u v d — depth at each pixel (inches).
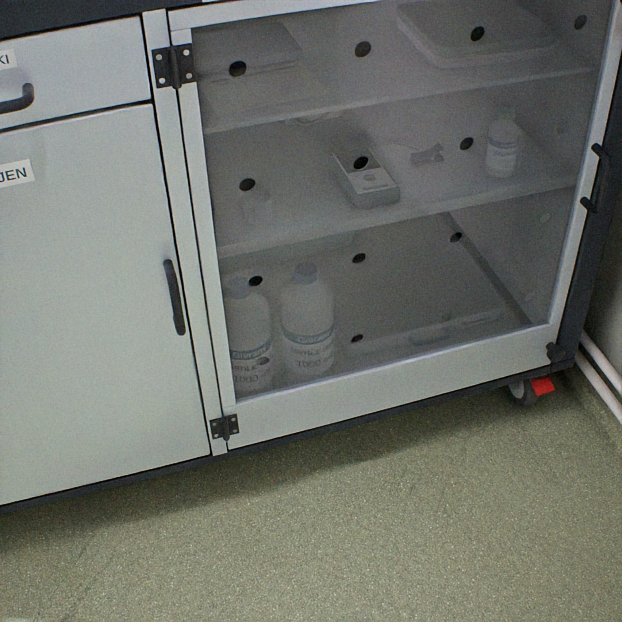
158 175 35.88
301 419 49.92
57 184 34.55
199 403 46.20
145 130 34.25
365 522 52.53
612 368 54.44
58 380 41.80
